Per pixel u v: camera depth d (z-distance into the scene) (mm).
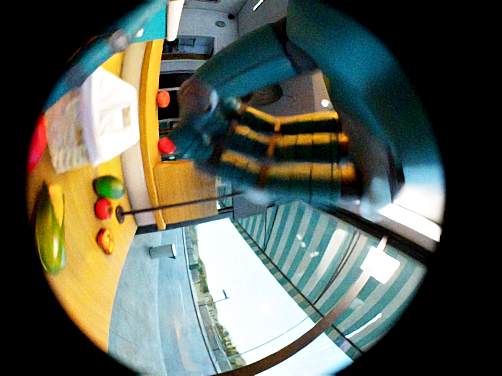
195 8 1598
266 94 1382
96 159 136
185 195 544
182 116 114
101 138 196
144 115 379
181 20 1713
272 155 128
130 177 473
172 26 167
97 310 106
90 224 203
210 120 118
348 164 89
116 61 238
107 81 118
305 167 99
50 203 69
